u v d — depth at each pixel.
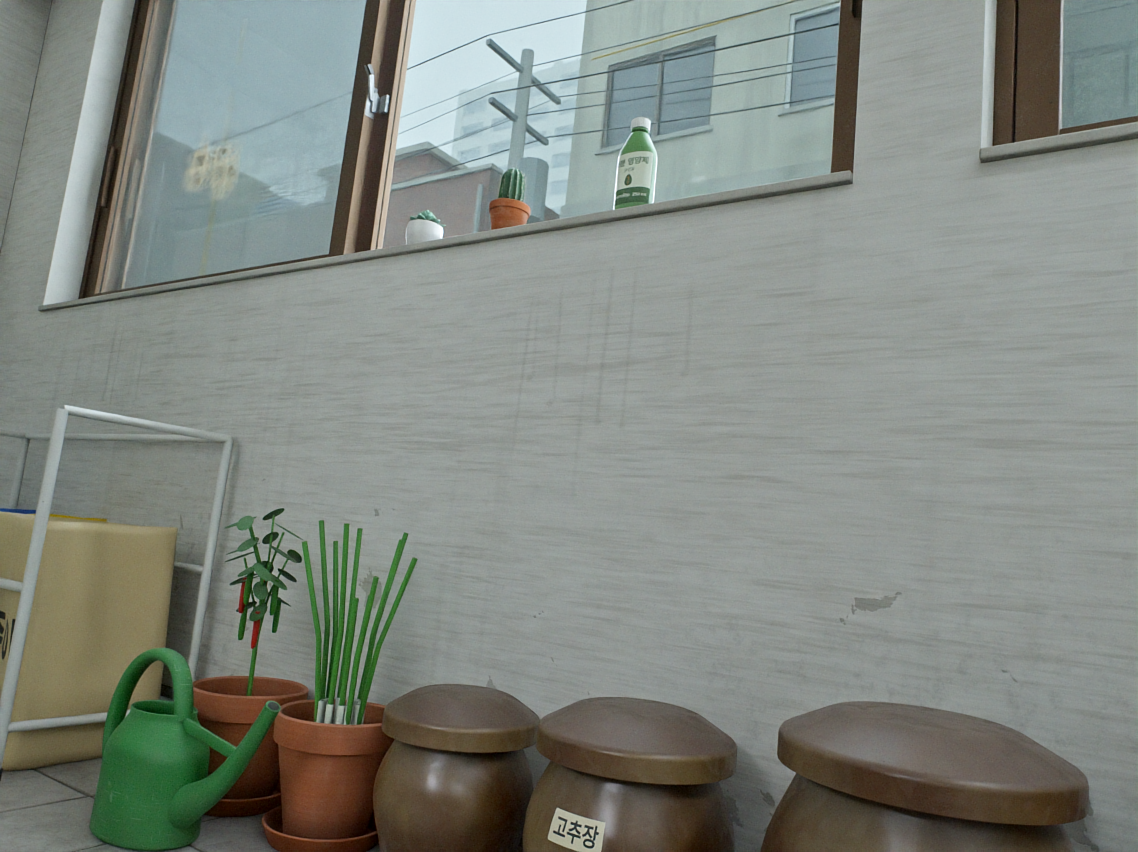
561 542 1.231
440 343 1.439
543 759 1.184
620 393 1.220
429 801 0.998
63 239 2.351
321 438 1.568
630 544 1.167
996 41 1.094
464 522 1.340
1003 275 0.961
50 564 1.425
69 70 2.485
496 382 1.354
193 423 1.808
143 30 2.464
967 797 0.638
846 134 1.236
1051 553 0.887
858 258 1.059
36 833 1.142
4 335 2.413
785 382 1.083
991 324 0.959
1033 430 0.916
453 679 1.297
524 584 1.255
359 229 1.819
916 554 0.960
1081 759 0.841
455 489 1.363
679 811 0.852
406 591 1.383
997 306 0.959
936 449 0.968
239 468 1.691
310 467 1.571
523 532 1.272
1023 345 0.937
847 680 0.978
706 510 1.113
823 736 0.725
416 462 1.422
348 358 1.565
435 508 1.380
